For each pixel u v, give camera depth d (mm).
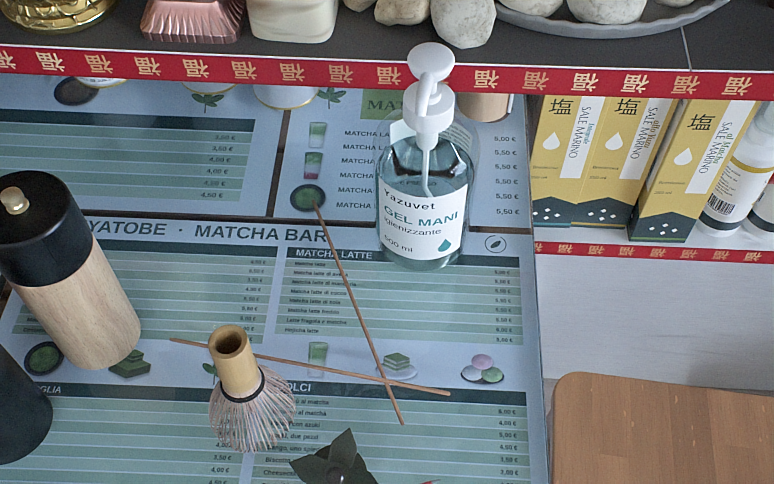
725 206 828
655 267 1256
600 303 1355
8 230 436
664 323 1399
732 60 532
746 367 1517
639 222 838
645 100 716
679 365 1527
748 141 769
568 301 1356
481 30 527
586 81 539
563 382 894
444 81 546
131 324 552
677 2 543
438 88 494
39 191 451
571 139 759
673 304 1345
